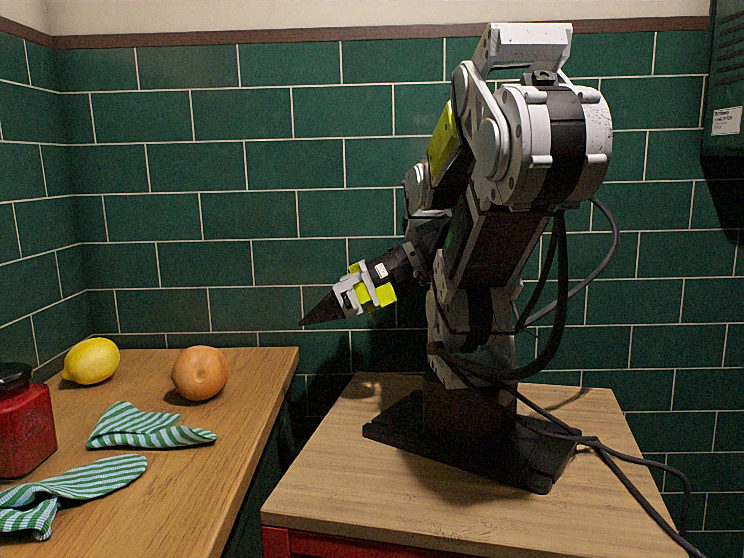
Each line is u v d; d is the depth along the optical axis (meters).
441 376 0.559
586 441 0.557
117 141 0.817
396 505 0.485
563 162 0.359
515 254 0.496
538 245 0.838
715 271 0.842
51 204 0.777
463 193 0.473
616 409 0.659
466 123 0.442
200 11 0.782
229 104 0.803
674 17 0.767
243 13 0.782
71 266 0.824
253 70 0.792
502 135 0.368
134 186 0.831
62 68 0.796
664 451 0.907
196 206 0.836
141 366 0.796
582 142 0.357
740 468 0.911
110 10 0.784
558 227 0.441
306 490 0.511
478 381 0.547
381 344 0.877
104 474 0.507
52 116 0.784
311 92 0.797
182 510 0.459
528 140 0.352
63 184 0.808
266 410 0.643
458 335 0.550
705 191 0.817
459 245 0.481
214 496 0.477
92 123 0.812
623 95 0.790
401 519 0.466
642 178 0.814
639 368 0.877
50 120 0.779
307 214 0.835
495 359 0.596
